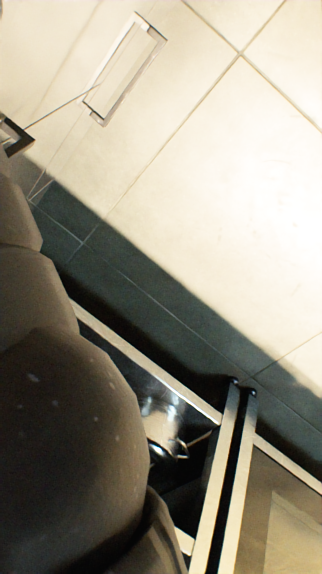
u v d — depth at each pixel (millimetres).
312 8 818
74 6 395
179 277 1228
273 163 997
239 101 944
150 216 1148
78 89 629
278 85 907
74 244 1256
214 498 1070
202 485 1101
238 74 916
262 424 1459
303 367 1289
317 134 940
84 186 1148
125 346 1176
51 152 783
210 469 1120
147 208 1138
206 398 1458
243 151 1000
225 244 1138
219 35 885
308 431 1425
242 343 1297
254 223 1087
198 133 1003
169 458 1142
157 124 1015
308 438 1442
